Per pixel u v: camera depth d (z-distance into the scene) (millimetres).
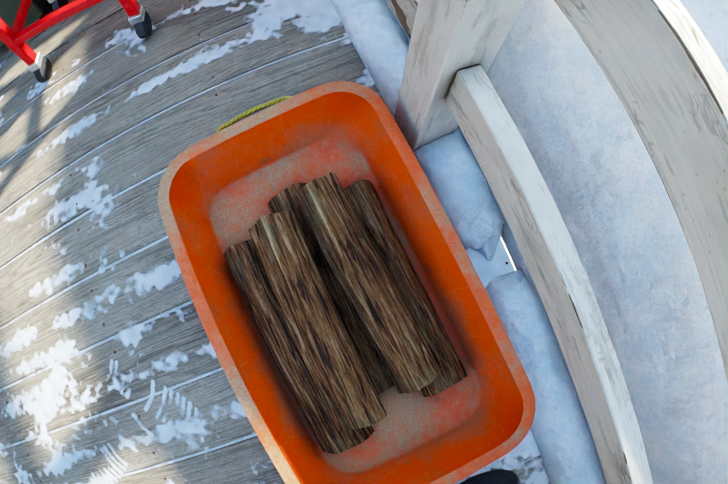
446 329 775
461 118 591
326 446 682
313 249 727
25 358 692
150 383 720
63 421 682
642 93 255
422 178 702
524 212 528
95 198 766
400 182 739
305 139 789
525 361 735
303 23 863
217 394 729
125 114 800
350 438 676
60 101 794
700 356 499
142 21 773
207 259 706
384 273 692
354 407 635
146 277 751
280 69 840
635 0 214
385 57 804
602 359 485
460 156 785
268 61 842
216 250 749
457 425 744
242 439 722
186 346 739
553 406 724
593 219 598
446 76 542
